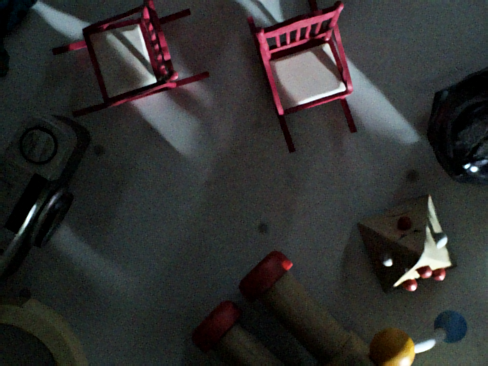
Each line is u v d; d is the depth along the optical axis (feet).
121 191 1.737
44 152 1.510
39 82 1.723
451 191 1.739
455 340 1.694
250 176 1.736
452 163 1.628
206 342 1.645
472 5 1.716
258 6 1.715
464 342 1.758
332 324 1.649
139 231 1.742
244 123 1.729
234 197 1.738
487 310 1.754
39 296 1.749
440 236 1.636
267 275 1.630
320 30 1.563
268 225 1.742
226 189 1.737
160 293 1.750
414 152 1.733
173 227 1.742
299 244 1.744
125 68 1.612
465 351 1.759
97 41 1.607
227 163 1.734
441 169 1.736
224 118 1.728
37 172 1.515
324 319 1.645
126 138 1.730
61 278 1.747
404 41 1.720
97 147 1.731
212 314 1.650
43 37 1.717
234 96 1.726
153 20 1.426
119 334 1.755
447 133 1.618
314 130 1.730
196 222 1.741
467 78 1.626
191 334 1.755
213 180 1.736
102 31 1.609
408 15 1.717
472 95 1.612
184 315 1.753
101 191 1.737
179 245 1.744
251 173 1.735
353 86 1.725
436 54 1.721
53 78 1.722
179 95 1.725
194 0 1.714
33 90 1.724
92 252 1.744
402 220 1.632
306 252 1.745
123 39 1.609
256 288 1.635
